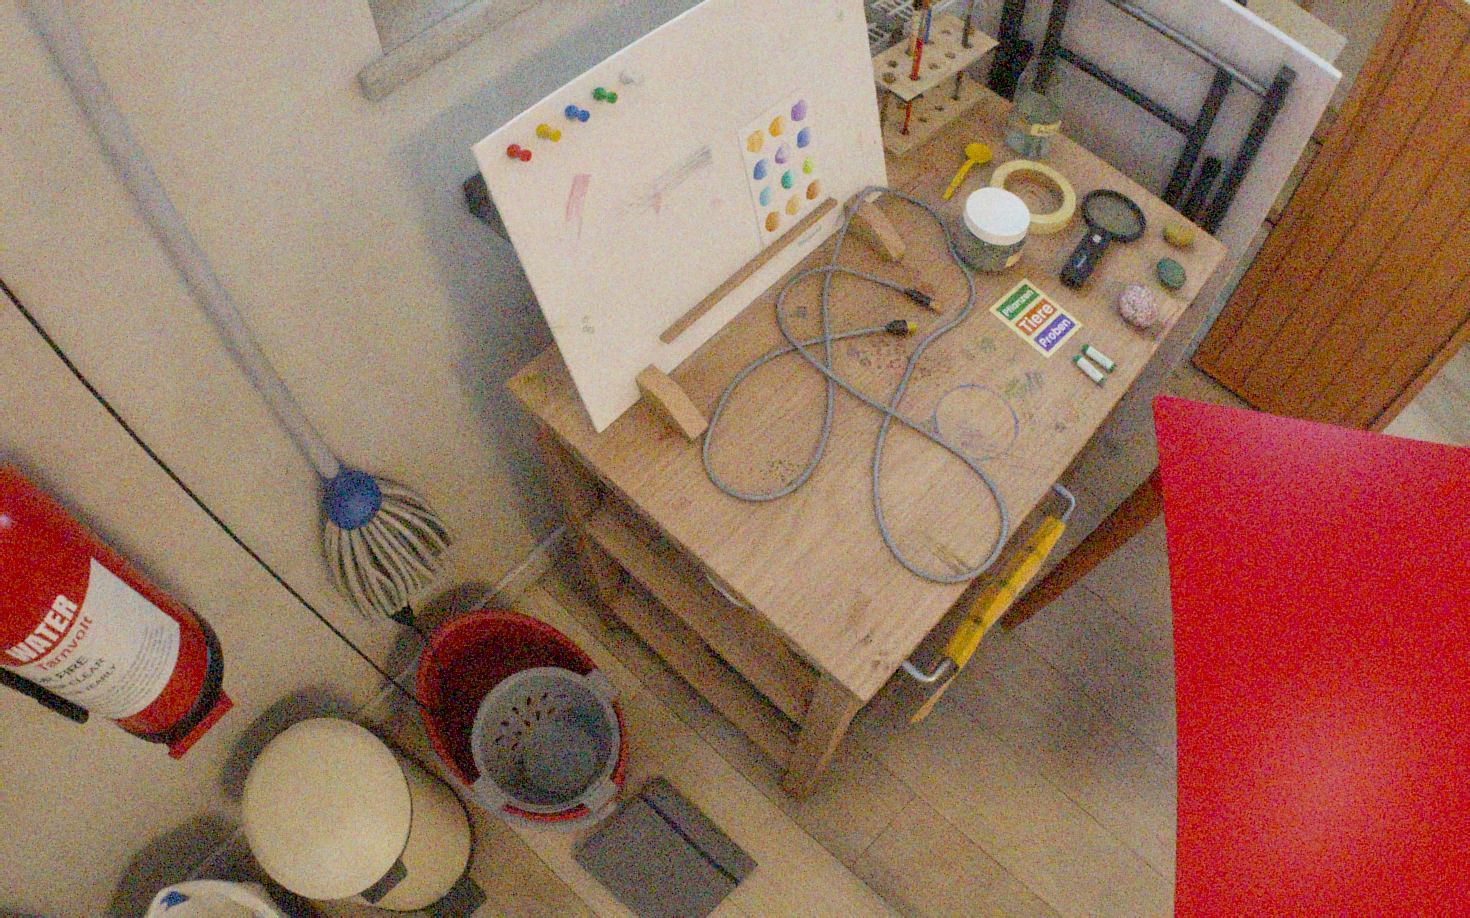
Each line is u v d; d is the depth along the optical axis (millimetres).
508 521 1497
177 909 1104
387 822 1133
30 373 650
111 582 694
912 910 1419
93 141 577
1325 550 922
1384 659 862
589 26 920
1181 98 1102
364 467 1120
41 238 588
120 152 547
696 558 910
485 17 785
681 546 919
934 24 1115
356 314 945
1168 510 946
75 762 970
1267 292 1602
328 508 1042
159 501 869
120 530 843
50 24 438
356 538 1072
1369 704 840
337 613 1270
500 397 1259
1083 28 1140
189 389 818
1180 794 812
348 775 1150
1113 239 1074
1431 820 775
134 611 726
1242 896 760
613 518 1242
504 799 1240
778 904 1430
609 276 858
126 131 542
